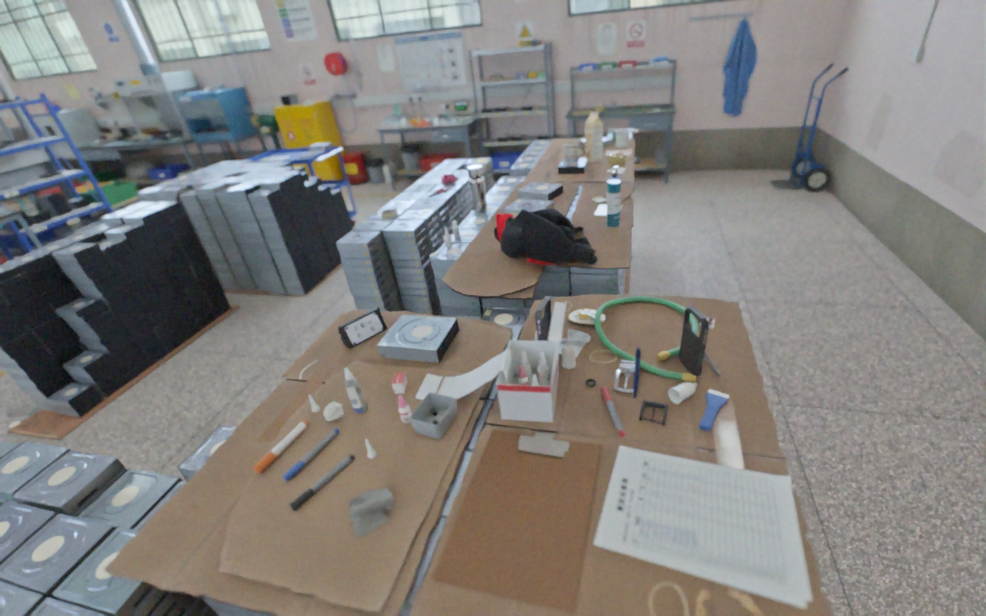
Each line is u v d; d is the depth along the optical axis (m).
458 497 0.816
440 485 0.834
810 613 0.609
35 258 2.508
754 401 0.947
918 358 2.411
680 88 5.127
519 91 5.498
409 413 0.963
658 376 1.038
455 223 1.827
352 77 5.907
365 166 6.222
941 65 2.966
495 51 4.990
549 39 5.158
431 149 6.201
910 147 3.263
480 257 1.650
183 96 5.957
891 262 3.290
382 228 2.269
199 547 0.766
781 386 2.327
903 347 2.496
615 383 1.019
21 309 2.448
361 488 0.835
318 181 3.996
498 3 5.076
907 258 3.226
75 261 2.535
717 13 4.674
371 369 1.140
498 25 5.197
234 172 3.735
